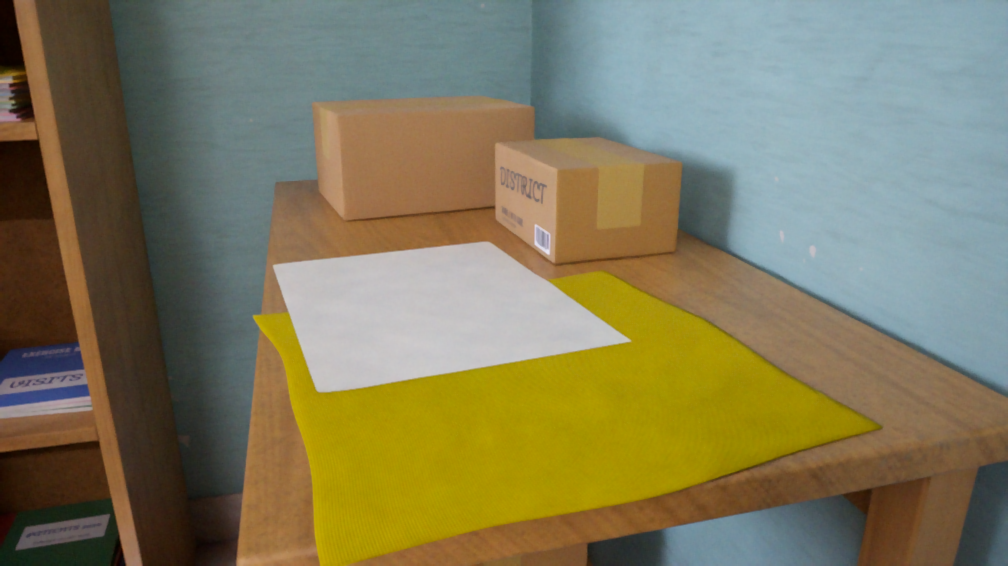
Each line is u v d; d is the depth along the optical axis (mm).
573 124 1136
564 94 1162
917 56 494
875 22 528
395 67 1254
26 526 1248
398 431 397
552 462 368
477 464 366
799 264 637
